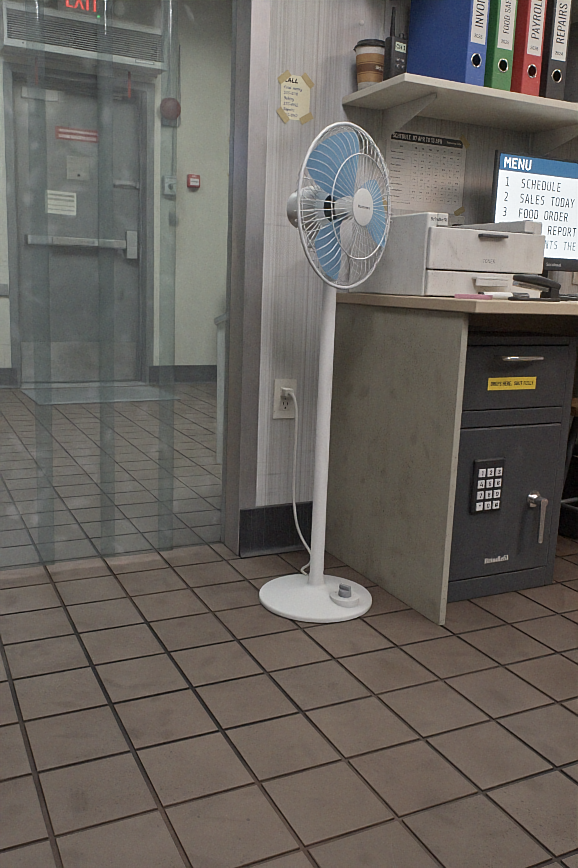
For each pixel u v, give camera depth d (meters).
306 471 2.278
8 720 1.366
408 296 1.846
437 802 1.190
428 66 2.057
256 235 2.070
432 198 2.292
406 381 1.881
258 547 2.239
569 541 2.466
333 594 1.880
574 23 2.312
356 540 2.132
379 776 1.248
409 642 1.723
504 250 1.908
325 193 1.746
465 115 2.190
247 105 2.004
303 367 2.210
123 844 1.078
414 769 1.269
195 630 1.744
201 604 1.884
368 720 1.408
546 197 2.258
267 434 2.200
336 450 2.207
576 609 1.938
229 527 2.267
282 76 2.025
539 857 1.082
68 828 1.105
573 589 2.072
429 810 1.177
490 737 1.368
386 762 1.285
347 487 2.161
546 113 2.130
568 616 1.893
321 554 1.901
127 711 1.409
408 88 1.916
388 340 1.942
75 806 1.151
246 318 2.101
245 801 1.176
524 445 1.953
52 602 1.866
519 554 2.015
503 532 1.977
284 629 1.765
